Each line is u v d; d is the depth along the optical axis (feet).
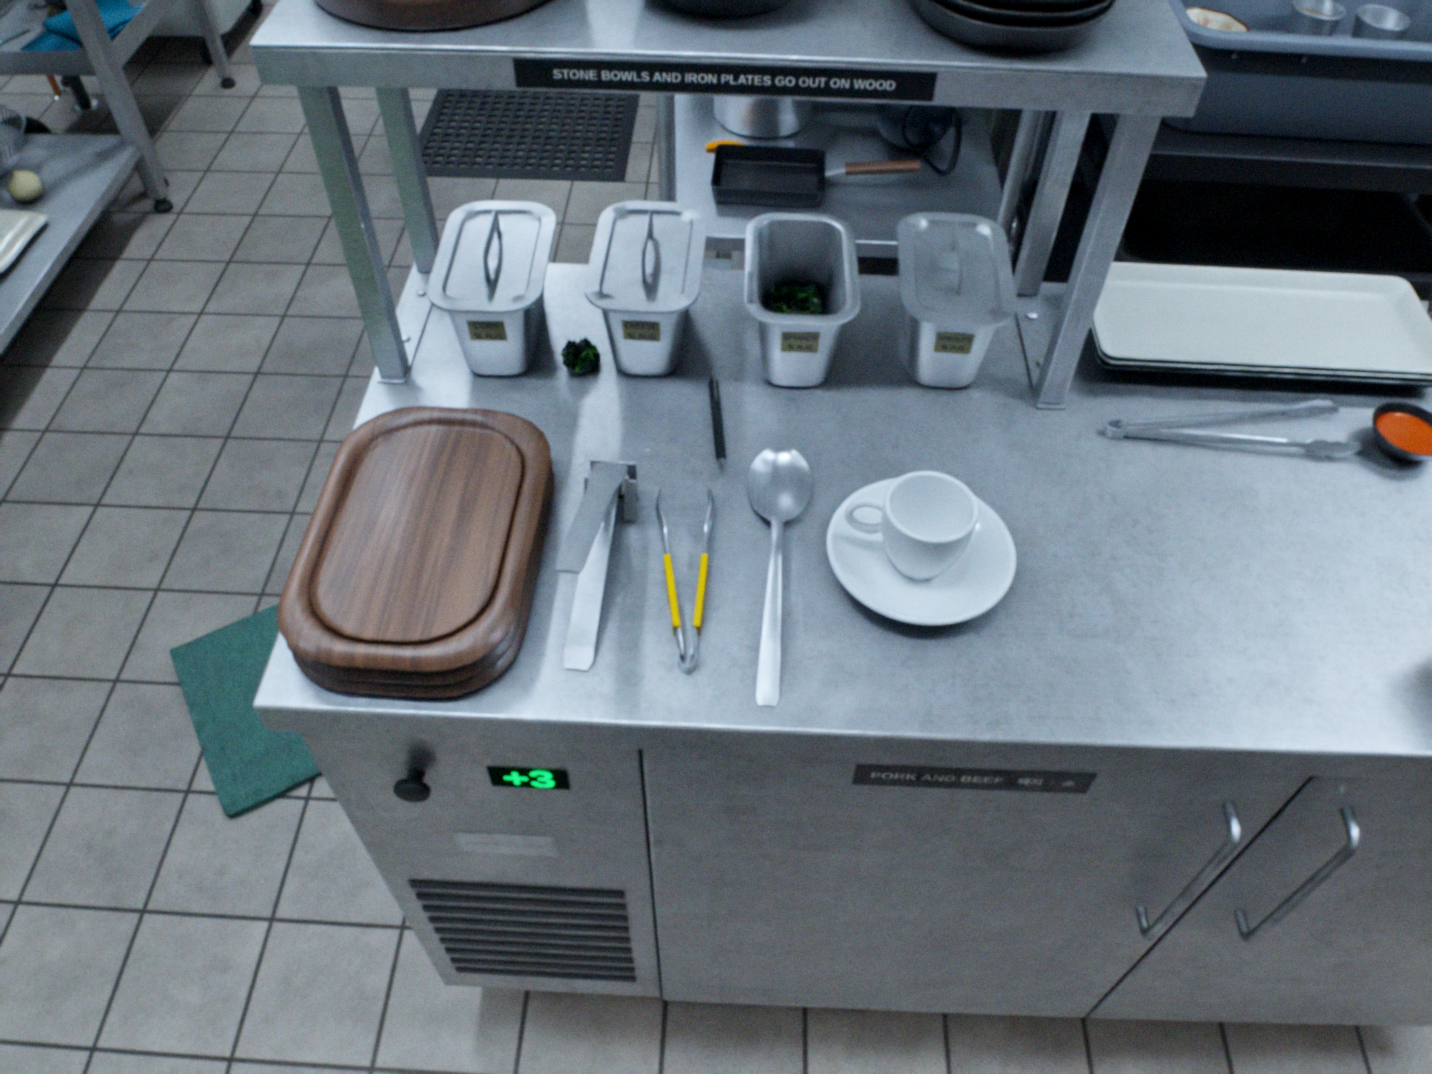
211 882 5.398
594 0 2.638
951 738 2.726
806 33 2.540
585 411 3.453
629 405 3.473
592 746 2.830
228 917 5.286
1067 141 3.381
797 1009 5.056
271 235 8.891
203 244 8.805
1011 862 3.392
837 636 2.915
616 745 2.818
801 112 6.203
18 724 5.948
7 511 6.943
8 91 10.410
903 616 2.858
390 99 3.368
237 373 7.809
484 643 2.686
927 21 2.569
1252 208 6.226
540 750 2.993
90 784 5.726
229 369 7.836
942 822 3.191
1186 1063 4.913
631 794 3.176
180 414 7.533
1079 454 3.363
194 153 9.687
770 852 3.403
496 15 2.532
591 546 2.688
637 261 3.434
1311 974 4.104
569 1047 4.933
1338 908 3.593
